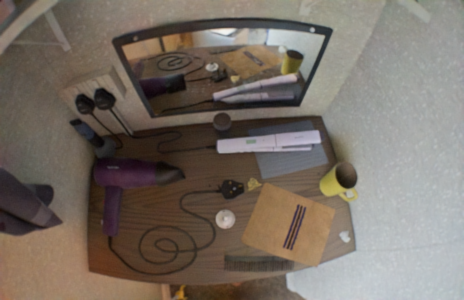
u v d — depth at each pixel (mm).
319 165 479
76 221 366
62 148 352
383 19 209
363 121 368
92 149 496
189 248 389
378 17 220
